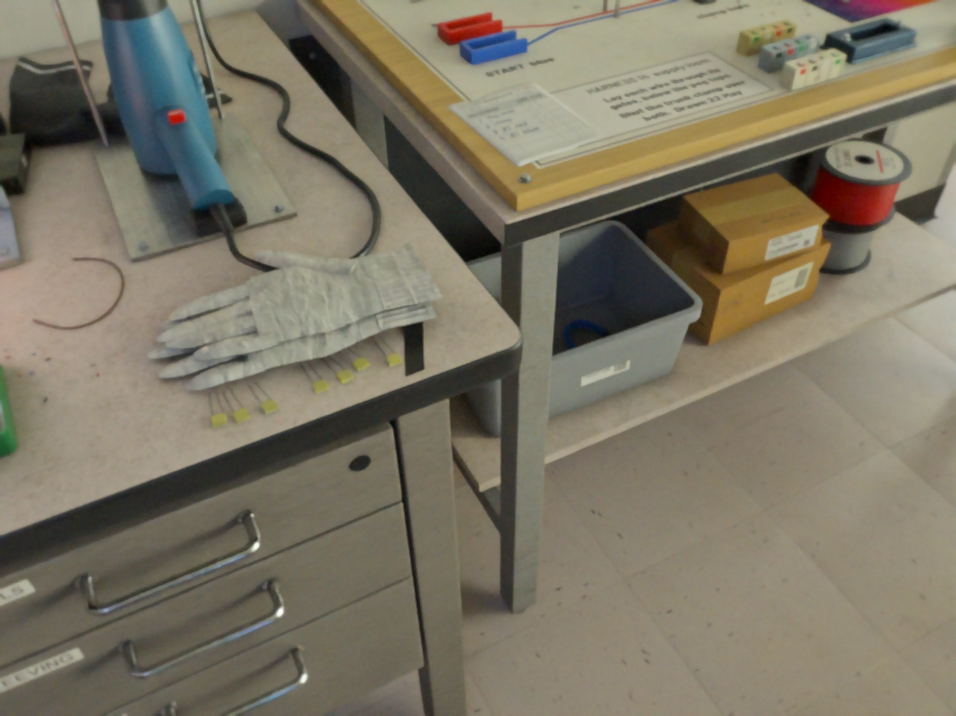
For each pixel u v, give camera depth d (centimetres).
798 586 138.8
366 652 91.6
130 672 69.5
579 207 77.3
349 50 101.0
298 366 62.6
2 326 66.5
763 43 93.4
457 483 155.5
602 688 127.0
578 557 143.6
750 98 86.5
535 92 88.2
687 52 94.7
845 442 160.9
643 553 143.9
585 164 77.8
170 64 74.6
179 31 75.2
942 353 178.1
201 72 99.0
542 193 75.4
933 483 153.5
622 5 104.8
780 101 86.0
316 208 77.8
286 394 60.5
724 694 125.9
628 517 149.3
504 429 106.5
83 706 74.2
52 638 66.7
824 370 175.1
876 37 92.5
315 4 110.9
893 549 143.6
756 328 152.4
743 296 145.0
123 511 55.5
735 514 149.4
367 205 78.0
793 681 127.2
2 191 76.3
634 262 147.0
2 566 53.7
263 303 64.6
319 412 59.2
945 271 163.3
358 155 84.6
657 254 152.5
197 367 61.8
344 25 102.6
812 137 86.8
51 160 85.0
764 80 89.3
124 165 83.1
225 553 70.1
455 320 66.0
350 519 75.2
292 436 58.5
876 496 151.6
